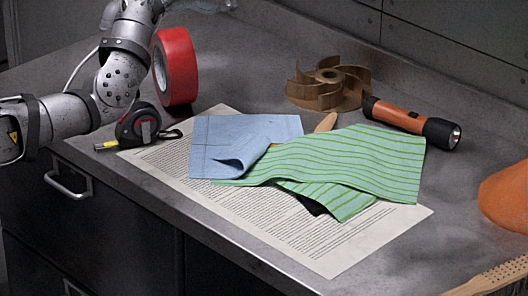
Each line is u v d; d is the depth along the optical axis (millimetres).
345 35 2188
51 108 1674
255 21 2347
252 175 1899
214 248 1796
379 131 1985
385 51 2136
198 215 1814
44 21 2922
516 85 1976
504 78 1989
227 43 2291
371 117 2052
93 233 2080
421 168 1928
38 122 1656
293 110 2081
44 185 2140
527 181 1794
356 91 2127
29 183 2177
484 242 1765
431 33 2065
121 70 1731
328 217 1812
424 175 1915
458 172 1923
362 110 2055
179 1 1795
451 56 2052
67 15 2841
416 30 2086
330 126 2013
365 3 2149
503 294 1657
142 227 1960
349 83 2132
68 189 2084
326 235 1774
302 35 2268
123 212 1984
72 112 1688
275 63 2225
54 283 2253
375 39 2164
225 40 2301
